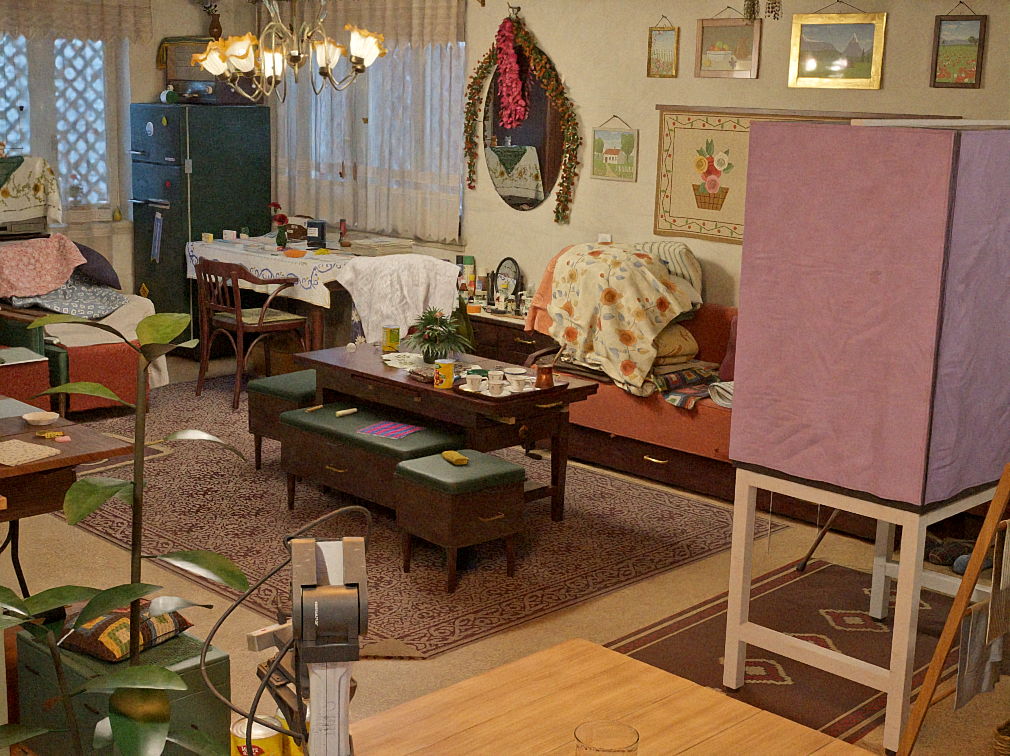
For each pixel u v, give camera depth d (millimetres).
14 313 6850
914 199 3482
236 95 8556
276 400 6144
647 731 2235
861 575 5170
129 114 8774
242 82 8572
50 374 6962
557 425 5585
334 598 1674
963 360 3592
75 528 5474
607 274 6270
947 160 3412
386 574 5042
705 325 6585
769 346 3860
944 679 4279
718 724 2266
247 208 8739
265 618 4618
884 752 3800
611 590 4945
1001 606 3343
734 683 4123
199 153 8426
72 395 6927
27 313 6905
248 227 8768
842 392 3708
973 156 3458
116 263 8866
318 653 1675
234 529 5495
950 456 3632
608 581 5032
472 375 5335
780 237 3786
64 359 6888
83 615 2182
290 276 7554
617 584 5005
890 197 3538
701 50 6563
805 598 4921
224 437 6879
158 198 8569
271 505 5814
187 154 8385
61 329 7116
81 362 6922
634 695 2365
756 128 3789
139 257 8817
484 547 5362
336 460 5456
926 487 3581
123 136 8859
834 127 3618
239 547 5287
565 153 7212
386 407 5765
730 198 6565
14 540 4115
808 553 5206
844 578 5133
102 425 7048
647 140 6878
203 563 2247
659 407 6145
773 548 5460
